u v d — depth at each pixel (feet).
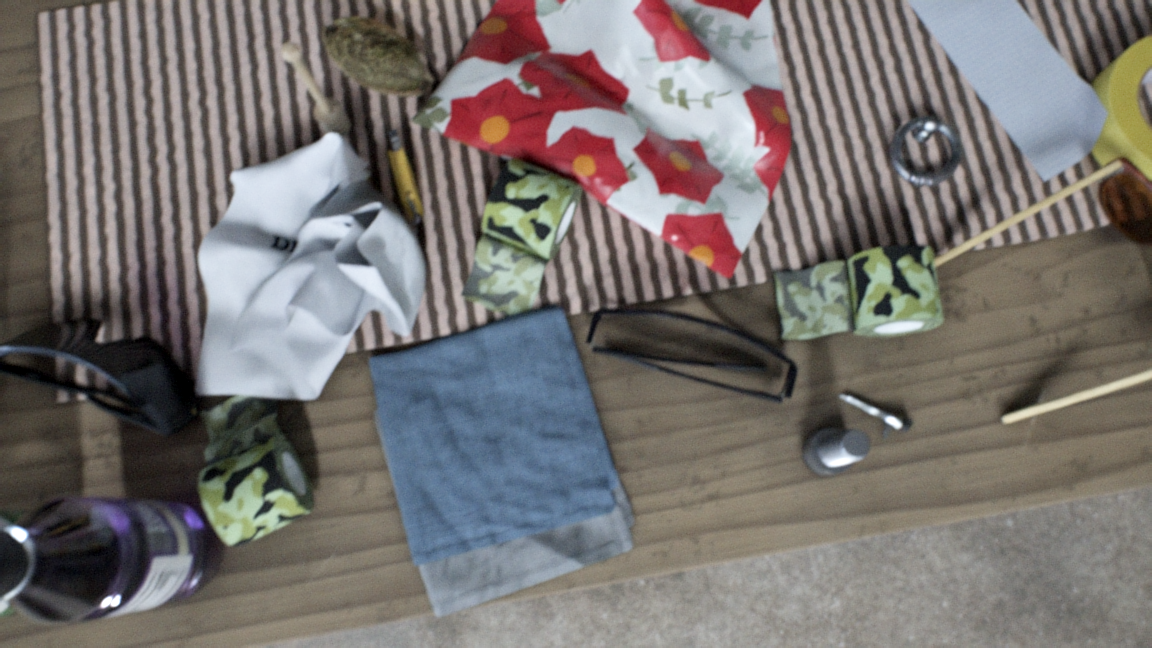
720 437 1.921
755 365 1.930
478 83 2.011
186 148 2.082
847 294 1.915
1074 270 2.005
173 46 2.148
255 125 2.095
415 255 1.878
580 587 1.849
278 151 2.078
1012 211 2.027
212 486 1.729
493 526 1.852
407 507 1.857
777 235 2.018
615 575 1.853
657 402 1.940
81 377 1.951
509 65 2.026
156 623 1.837
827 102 2.097
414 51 2.052
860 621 4.495
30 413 1.946
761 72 2.108
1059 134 2.070
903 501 1.884
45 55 2.144
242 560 1.866
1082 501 4.630
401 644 4.487
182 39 2.152
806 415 1.931
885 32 2.141
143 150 2.082
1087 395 1.838
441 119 1.994
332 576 1.857
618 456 1.912
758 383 1.949
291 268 1.847
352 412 1.940
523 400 1.914
